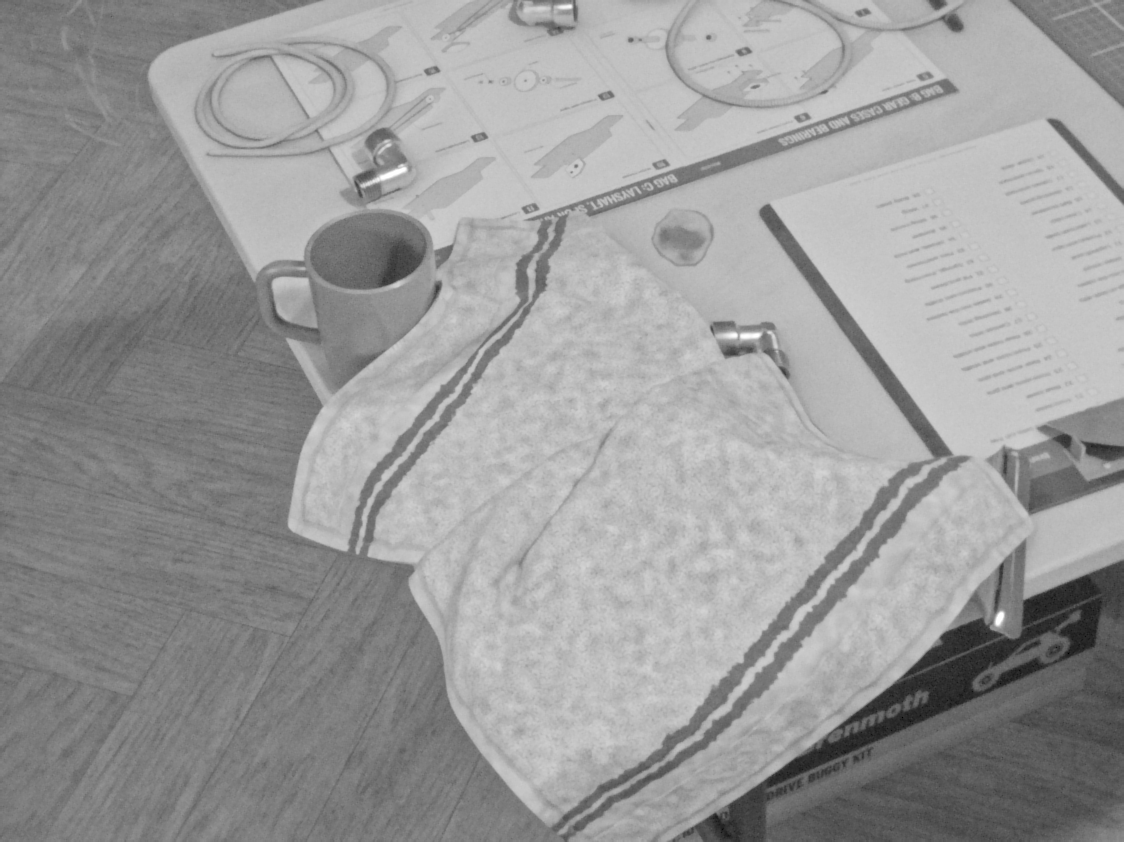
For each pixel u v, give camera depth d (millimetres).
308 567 2386
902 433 1438
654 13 1760
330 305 1435
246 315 2663
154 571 2396
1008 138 1627
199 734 2244
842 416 1452
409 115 1690
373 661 2294
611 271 1505
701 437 1342
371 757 2211
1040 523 1379
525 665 1312
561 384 1458
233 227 1620
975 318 1501
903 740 2126
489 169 1640
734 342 1474
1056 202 1576
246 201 1637
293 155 1670
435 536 1396
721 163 1630
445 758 2205
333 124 1688
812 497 1336
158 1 3116
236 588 2372
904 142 1637
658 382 1459
